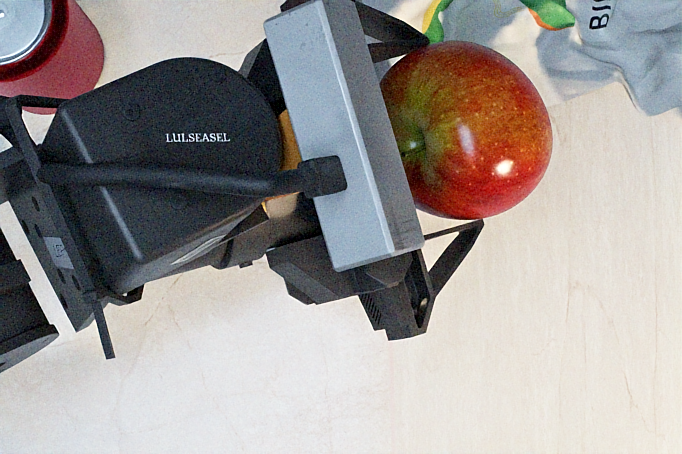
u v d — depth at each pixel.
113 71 0.713
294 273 0.513
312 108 0.416
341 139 0.412
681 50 0.666
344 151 0.412
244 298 0.702
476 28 0.693
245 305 0.702
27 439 0.695
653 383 0.698
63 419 0.696
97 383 0.698
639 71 0.694
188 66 0.422
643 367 0.699
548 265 0.704
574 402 0.698
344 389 0.698
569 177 0.708
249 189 0.376
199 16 0.716
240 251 0.491
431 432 0.696
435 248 0.705
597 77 0.678
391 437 0.696
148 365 0.699
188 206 0.409
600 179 0.708
